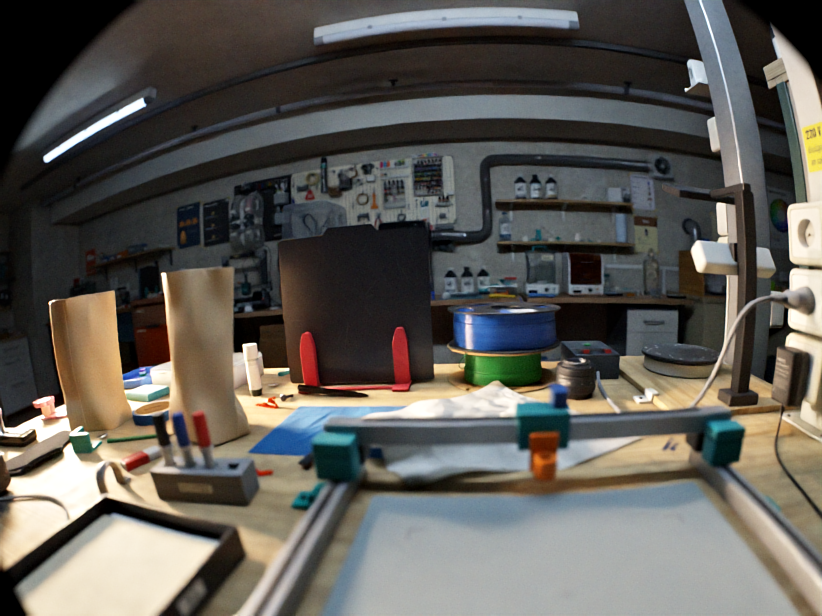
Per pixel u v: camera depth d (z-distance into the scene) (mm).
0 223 2514
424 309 744
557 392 345
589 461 435
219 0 1090
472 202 3114
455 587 240
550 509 321
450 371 851
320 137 2679
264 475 431
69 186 2772
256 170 3166
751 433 447
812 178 364
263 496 387
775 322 733
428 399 681
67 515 295
